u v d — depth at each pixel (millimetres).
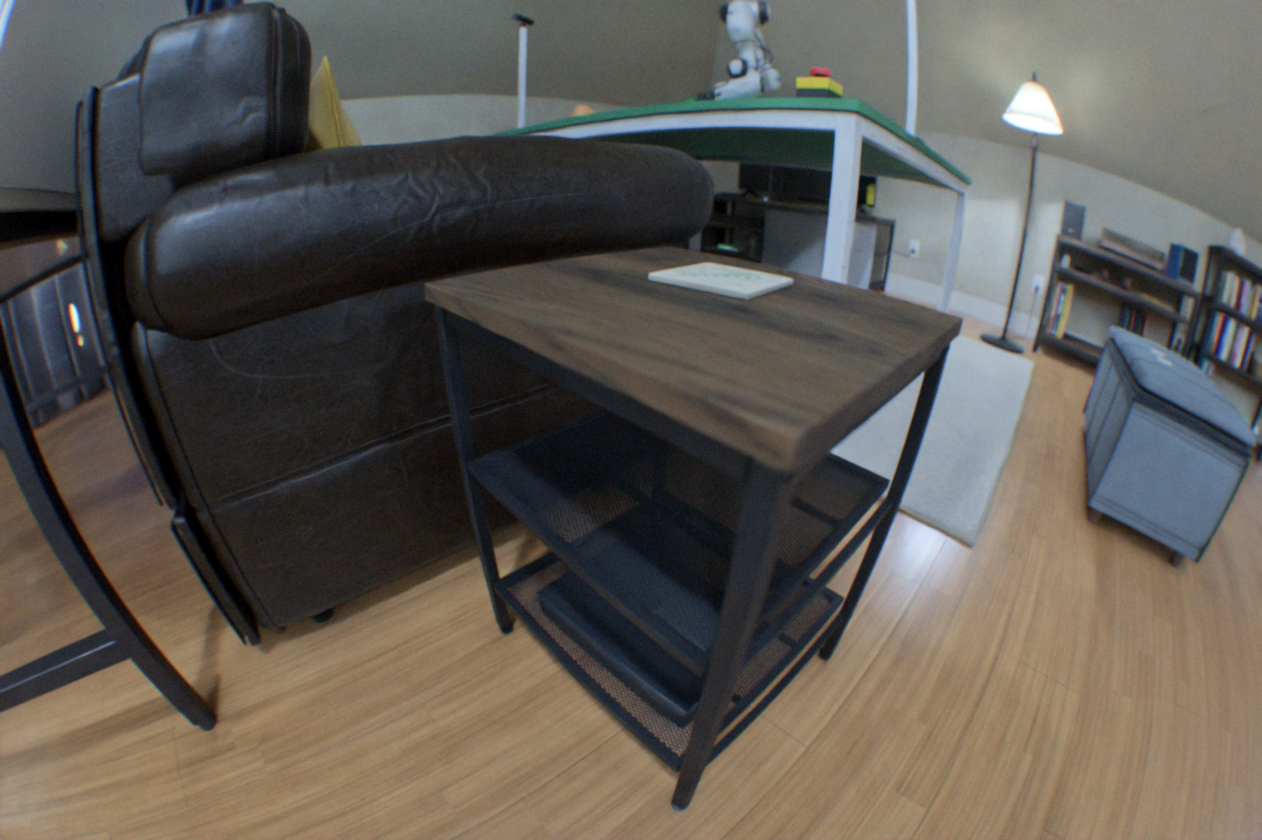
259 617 532
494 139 543
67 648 247
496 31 1945
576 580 574
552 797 447
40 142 156
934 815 379
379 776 435
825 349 275
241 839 290
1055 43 1179
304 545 549
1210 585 541
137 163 253
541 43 2173
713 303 358
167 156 275
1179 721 319
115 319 303
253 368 438
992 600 686
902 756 466
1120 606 596
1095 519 825
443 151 489
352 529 597
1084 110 1390
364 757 454
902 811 396
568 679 604
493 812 421
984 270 2494
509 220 552
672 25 2369
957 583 735
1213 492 518
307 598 575
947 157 2388
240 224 342
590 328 295
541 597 552
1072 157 1731
